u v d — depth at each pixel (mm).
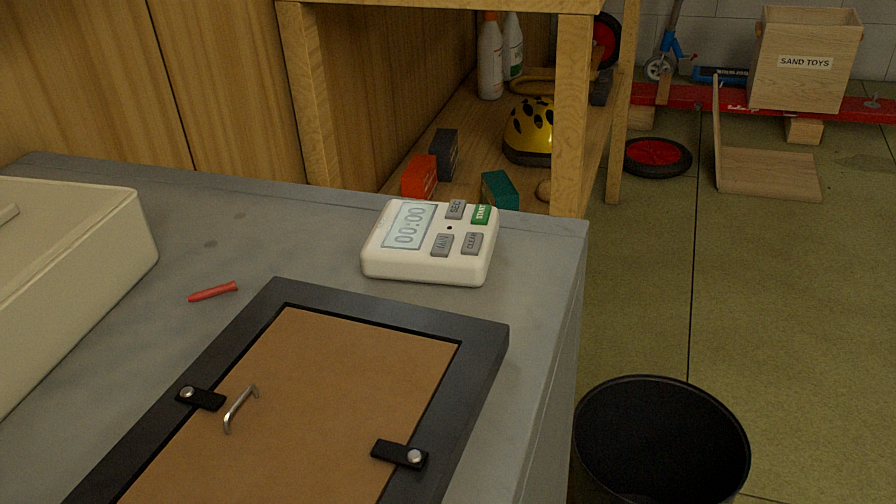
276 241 488
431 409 330
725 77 2754
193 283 452
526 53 2658
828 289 1750
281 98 1025
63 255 387
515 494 315
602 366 1566
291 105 1054
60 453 342
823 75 2260
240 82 922
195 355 395
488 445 334
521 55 1871
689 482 1200
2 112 599
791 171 2216
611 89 1798
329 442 319
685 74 2816
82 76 675
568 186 985
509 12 1796
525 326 402
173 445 321
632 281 1813
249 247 483
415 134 1598
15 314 359
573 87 900
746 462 1004
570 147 950
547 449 428
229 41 887
